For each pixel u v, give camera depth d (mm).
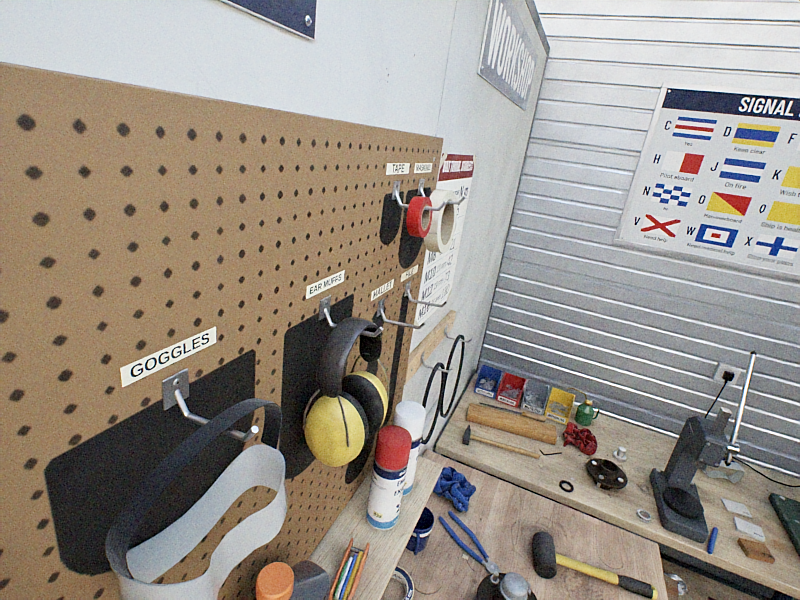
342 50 476
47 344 247
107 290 272
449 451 1658
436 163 795
